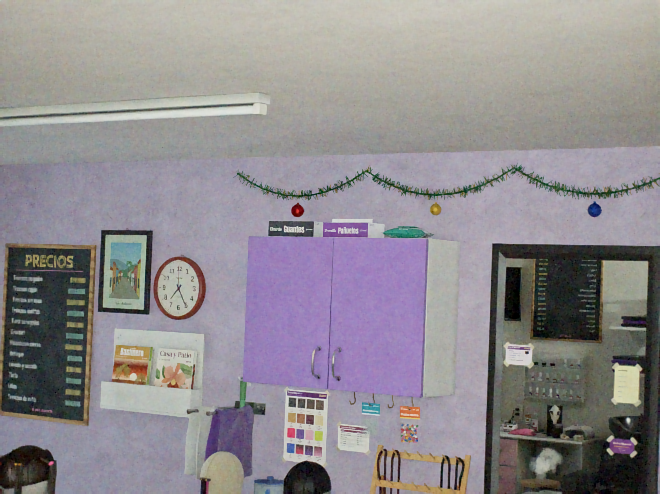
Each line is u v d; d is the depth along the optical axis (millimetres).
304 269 5081
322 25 2721
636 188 4608
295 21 2690
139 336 5865
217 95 3758
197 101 3797
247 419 5374
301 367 5067
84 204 6106
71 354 6094
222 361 5618
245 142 5004
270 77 3424
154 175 5879
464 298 4997
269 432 5465
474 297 4974
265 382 5157
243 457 5335
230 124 4461
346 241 4982
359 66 3202
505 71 3192
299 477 4748
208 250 5690
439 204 5076
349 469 5242
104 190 6041
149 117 3922
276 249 5159
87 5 2613
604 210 4706
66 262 6140
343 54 3047
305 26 2738
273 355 5142
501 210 4930
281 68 3276
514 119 4054
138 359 5834
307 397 5368
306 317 5066
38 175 6280
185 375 5675
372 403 4937
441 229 5066
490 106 3795
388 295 4869
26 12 2706
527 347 4824
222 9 2601
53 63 3336
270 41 2921
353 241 4965
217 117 4287
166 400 5667
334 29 2758
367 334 4911
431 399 5054
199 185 5735
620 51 2878
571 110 3812
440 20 2625
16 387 6281
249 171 5588
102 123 4575
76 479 6050
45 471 4152
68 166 6174
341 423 5273
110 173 6026
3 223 6396
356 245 4956
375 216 5233
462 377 4986
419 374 4781
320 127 4447
